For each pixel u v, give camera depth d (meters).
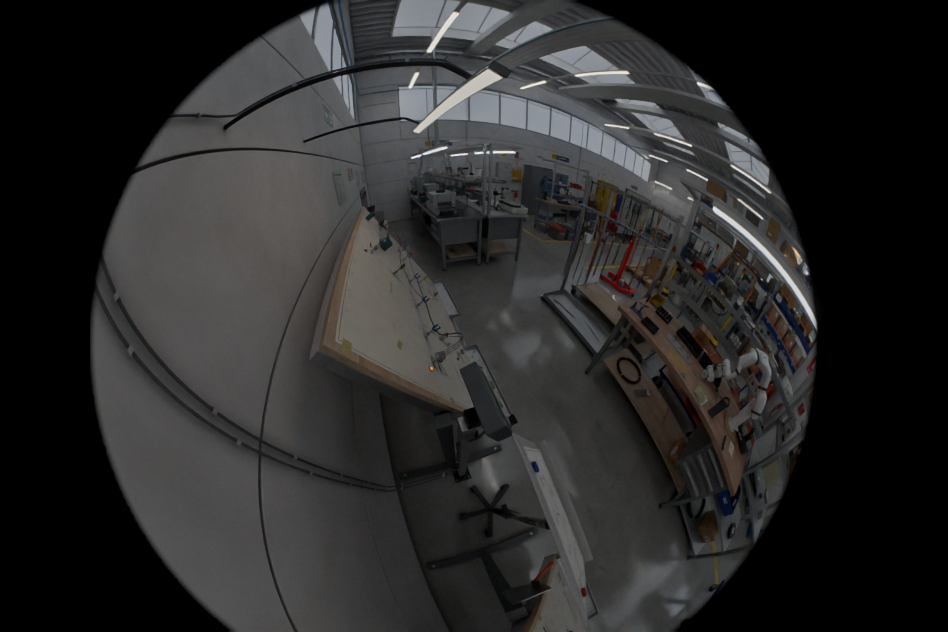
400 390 0.527
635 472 1.153
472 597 0.686
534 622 0.167
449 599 0.677
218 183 0.167
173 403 0.104
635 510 0.918
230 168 0.186
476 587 0.748
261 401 0.362
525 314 2.518
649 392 1.453
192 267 0.162
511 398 1.779
